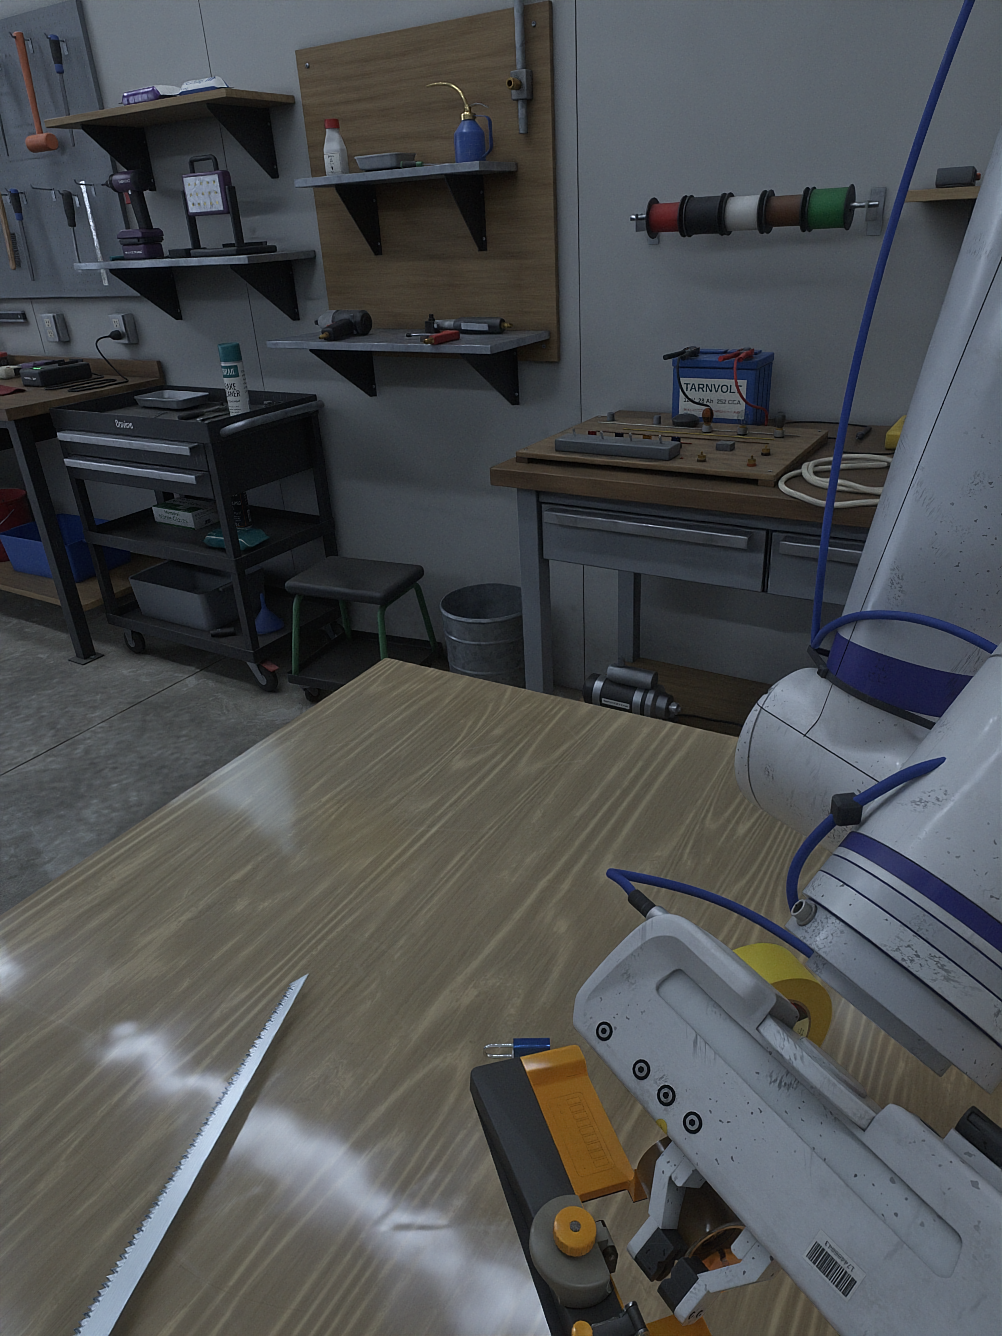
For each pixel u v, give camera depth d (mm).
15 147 3162
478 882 866
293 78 2489
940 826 336
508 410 2561
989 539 457
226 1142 631
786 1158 340
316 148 2520
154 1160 622
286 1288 541
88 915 853
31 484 2962
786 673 2437
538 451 1889
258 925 828
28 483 2969
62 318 3428
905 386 1994
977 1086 640
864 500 1505
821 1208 326
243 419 2630
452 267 2447
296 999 746
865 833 362
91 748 2688
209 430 2533
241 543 2848
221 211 2541
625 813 954
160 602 3153
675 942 396
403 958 781
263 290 2697
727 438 1906
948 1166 313
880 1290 306
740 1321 513
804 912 359
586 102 2106
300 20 2406
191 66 2653
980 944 316
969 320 449
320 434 2920
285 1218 580
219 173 2490
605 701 2223
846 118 1848
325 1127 638
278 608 3253
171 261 2638
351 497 3025
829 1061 353
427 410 2711
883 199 1870
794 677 560
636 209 2145
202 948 805
